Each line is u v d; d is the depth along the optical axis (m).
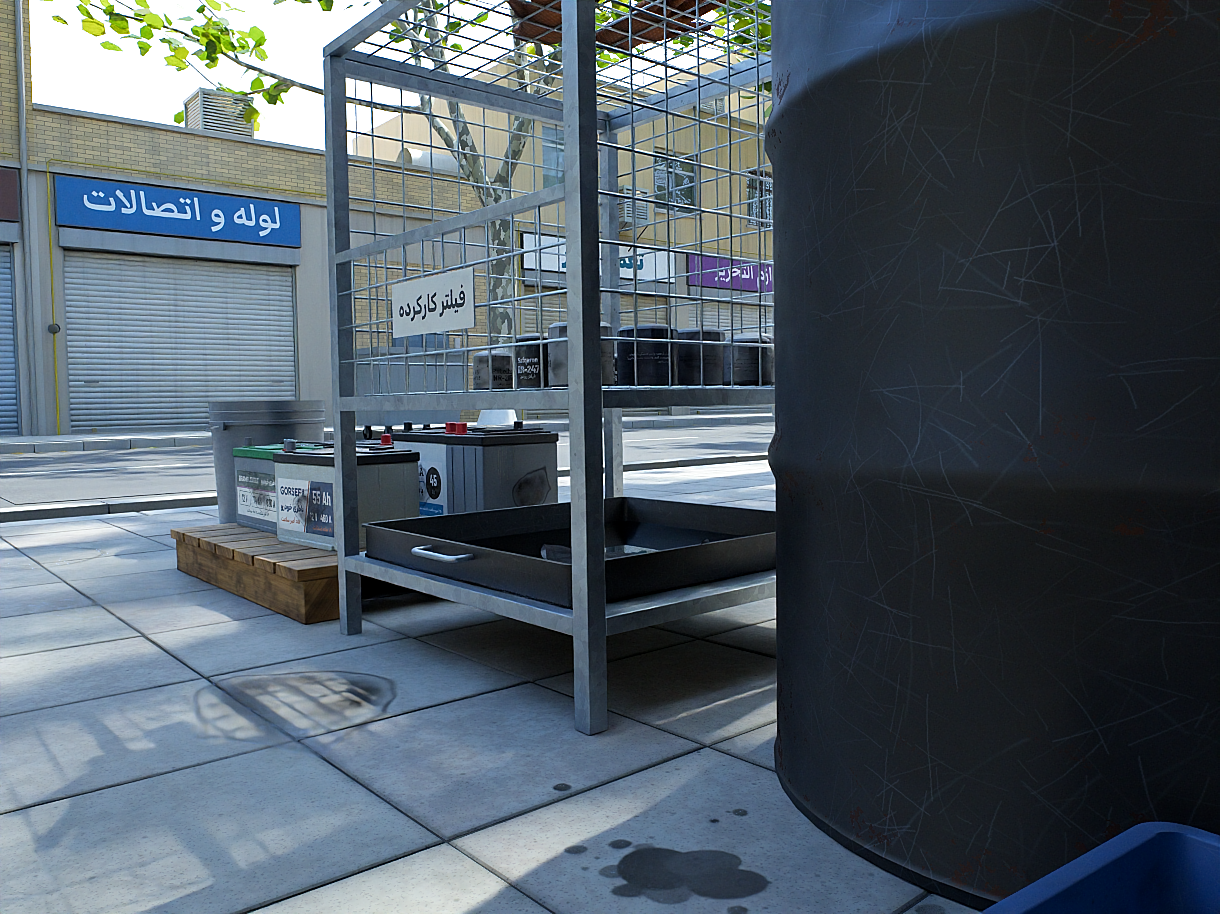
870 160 0.662
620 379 1.360
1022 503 0.589
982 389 0.603
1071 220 0.566
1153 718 0.560
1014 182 0.584
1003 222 0.590
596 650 0.965
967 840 0.625
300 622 1.485
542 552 1.281
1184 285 0.541
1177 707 0.554
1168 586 0.553
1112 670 0.568
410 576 1.239
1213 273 0.537
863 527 0.683
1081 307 0.566
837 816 0.722
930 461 0.626
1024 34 0.572
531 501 1.795
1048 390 0.578
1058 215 0.570
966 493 0.610
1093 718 0.574
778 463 0.796
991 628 0.607
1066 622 0.580
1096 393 0.564
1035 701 0.592
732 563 1.173
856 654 0.695
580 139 0.932
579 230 0.937
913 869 0.654
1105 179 0.555
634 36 1.336
